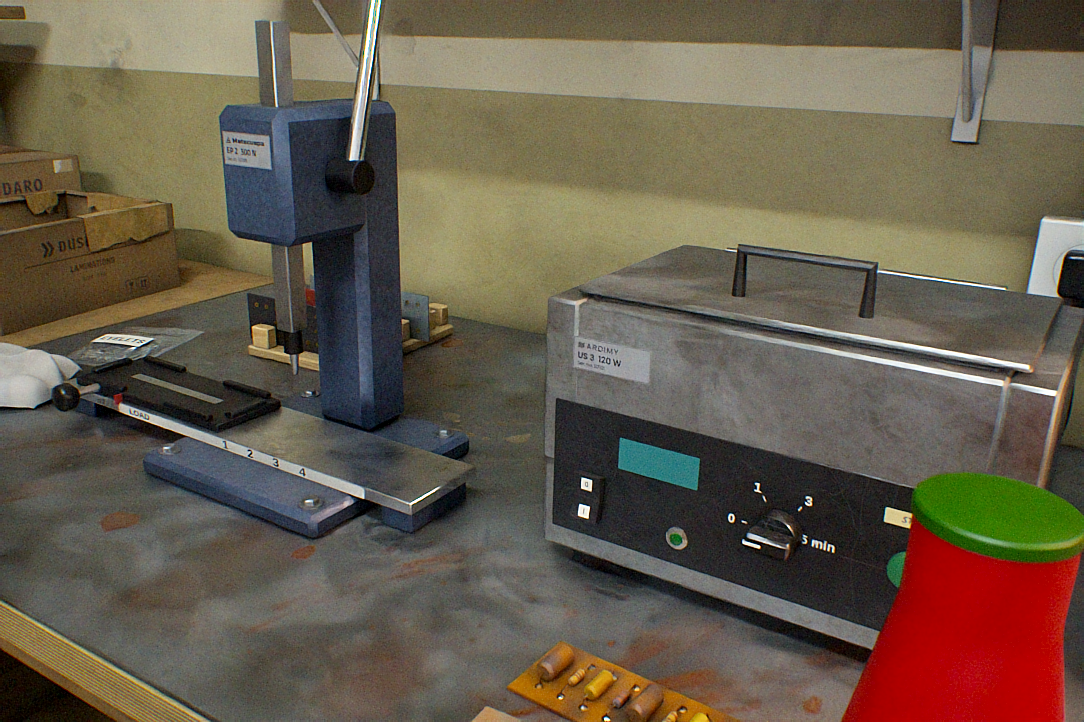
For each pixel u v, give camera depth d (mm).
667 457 599
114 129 1551
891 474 525
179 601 620
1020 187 858
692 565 611
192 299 1306
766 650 583
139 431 878
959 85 863
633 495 622
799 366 537
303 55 1285
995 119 855
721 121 993
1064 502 324
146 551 678
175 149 1481
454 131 1182
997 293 624
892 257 935
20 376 922
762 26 944
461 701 533
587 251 1124
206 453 789
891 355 518
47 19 1570
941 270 914
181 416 825
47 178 1457
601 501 634
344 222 745
